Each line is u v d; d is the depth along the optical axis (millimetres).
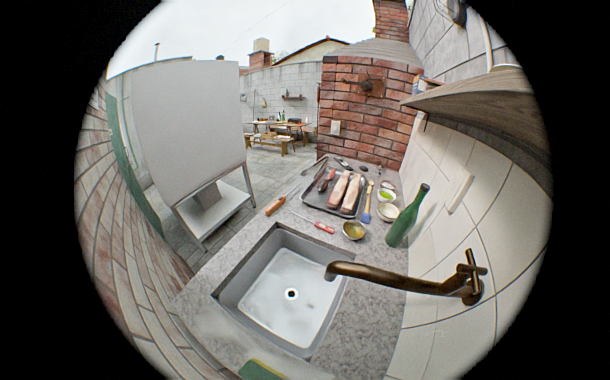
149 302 111
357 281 358
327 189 750
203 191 1319
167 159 652
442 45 216
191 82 586
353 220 531
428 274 249
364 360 153
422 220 412
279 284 499
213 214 1362
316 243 512
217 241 1325
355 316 268
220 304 266
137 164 1542
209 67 643
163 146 592
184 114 662
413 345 123
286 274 541
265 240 510
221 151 1112
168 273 402
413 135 753
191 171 880
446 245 229
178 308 187
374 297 310
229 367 101
